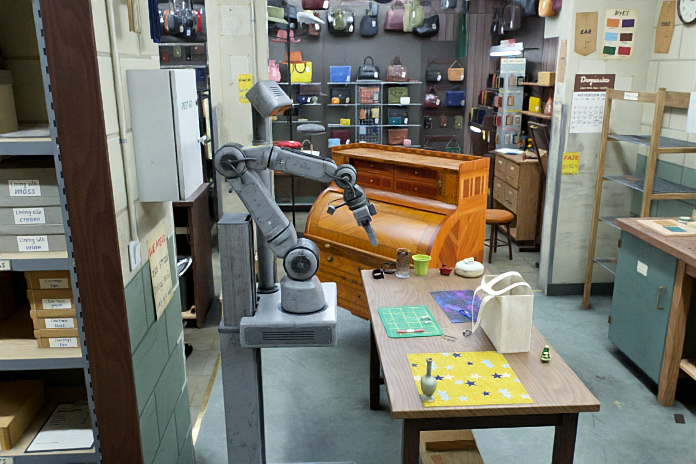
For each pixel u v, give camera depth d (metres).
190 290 4.269
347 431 2.968
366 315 3.500
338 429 2.985
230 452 1.991
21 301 2.337
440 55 7.475
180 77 1.910
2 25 2.060
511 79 6.462
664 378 3.155
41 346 1.976
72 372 2.432
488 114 7.139
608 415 3.095
